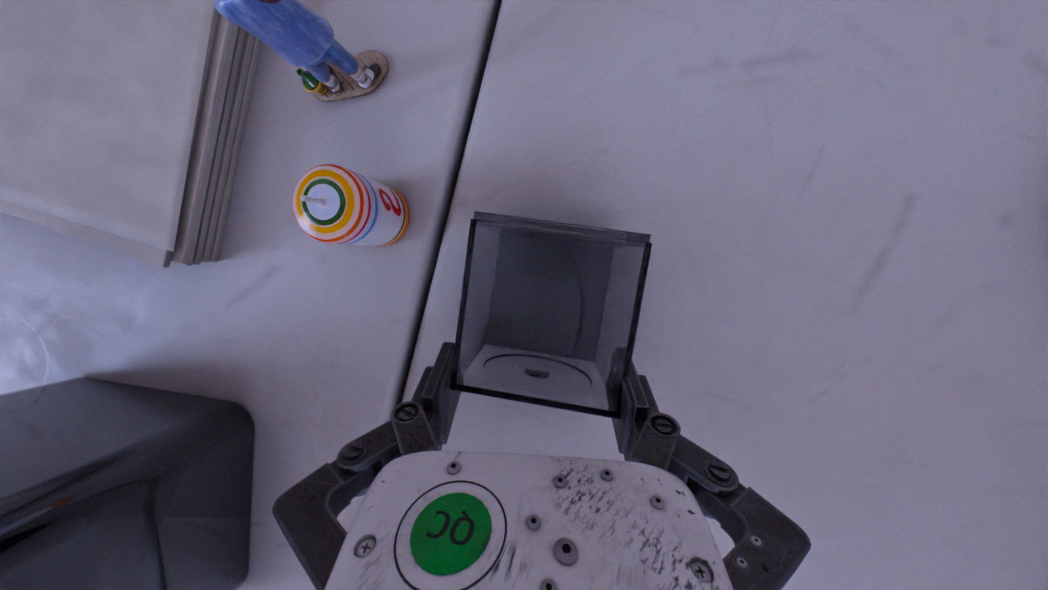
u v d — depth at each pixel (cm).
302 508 11.3
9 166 22.5
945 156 19.9
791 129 20.5
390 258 23.5
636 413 13.9
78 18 21.2
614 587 8.0
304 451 25.4
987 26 19.1
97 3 21.0
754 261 21.3
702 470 12.2
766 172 20.8
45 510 15.0
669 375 22.4
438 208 23.2
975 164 19.8
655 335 22.3
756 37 20.3
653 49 20.9
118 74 21.3
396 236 22.5
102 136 21.7
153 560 19.2
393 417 13.6
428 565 8.4
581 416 23.2
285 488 25.8
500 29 21.7
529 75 21.7
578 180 21.9
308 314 24.5
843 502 22.1
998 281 20.2
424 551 8.6
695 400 22.4
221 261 24.8
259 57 23.2
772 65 20.3
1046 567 21.2
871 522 22.0
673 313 22.1
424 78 22.3
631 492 10.1
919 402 21.1
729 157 21.0
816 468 22.0
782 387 21.8
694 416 22.5
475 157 22.4
